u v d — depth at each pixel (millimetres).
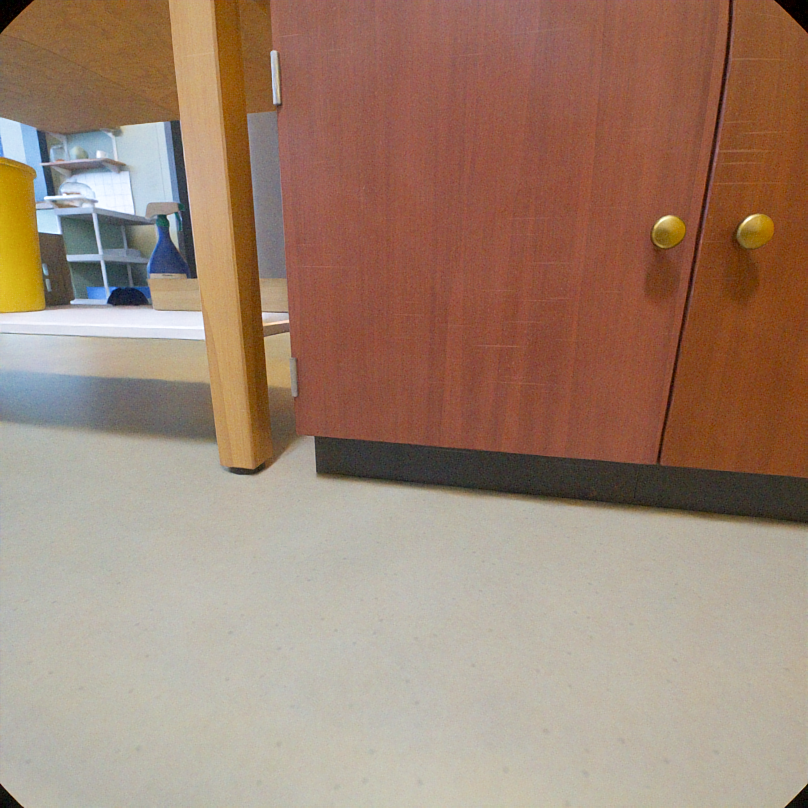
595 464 560
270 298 898
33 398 1069
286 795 237
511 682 308
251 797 236
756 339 430
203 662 322
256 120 2468
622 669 319
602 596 396
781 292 415
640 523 520
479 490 604
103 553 453
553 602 388
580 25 394
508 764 254
